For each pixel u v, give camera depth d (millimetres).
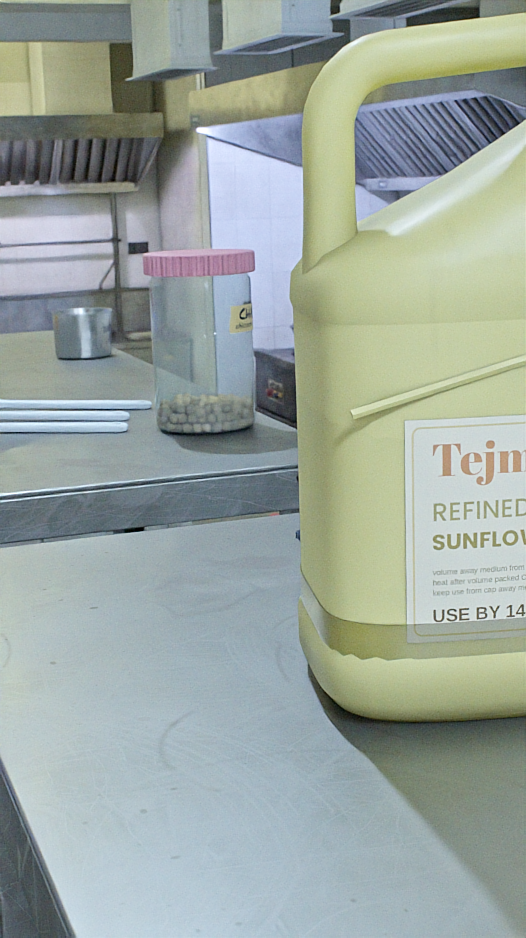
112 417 1362
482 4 5734
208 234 7504
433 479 563
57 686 653
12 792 544
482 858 477
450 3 3212
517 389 559
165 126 9477
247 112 6412
